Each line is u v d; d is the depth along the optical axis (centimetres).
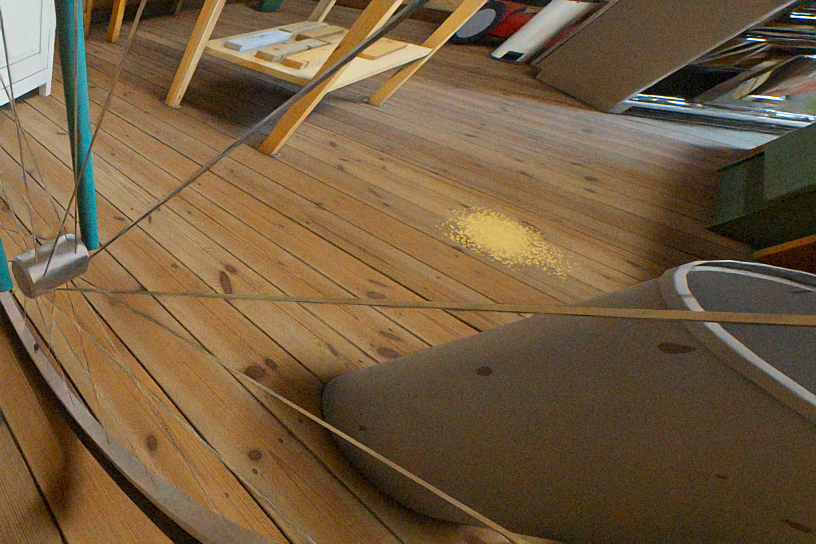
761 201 73.2
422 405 33.5
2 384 47.4
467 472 30.4
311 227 72.6
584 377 23.7
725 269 23.7
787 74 99.8
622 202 82.0
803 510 17.3
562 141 104.0
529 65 158.2
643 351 21.6
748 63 101.0
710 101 109.2
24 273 22.0
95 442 33.4
